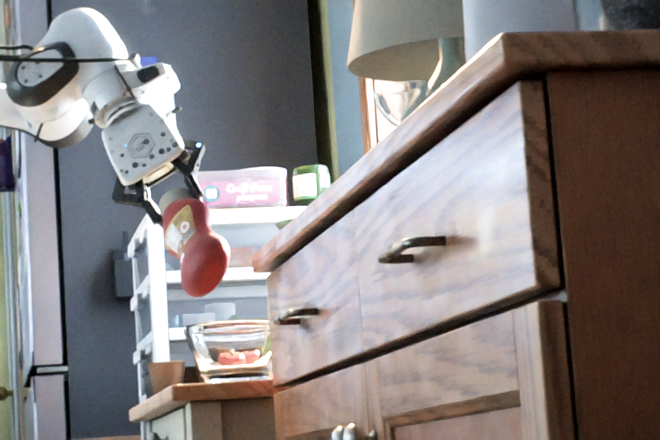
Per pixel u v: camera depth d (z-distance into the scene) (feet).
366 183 5.359
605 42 3.954
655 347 3.913
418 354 4.944
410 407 5.059
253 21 13.002
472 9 4.504
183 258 7.819
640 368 3.898
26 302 12.772
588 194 3.941
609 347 3.893
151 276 9.885
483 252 4.274
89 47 8.379
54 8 12.739
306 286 6.572
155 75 8.290
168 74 8.317
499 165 4.118
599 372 3.879
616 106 3.987
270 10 13.039
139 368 10.779
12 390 21.692
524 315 3.973
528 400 3.968
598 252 3.923
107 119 8.325
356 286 5.711
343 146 12.579
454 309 4.552
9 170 14.669
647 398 3.890
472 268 4.374
